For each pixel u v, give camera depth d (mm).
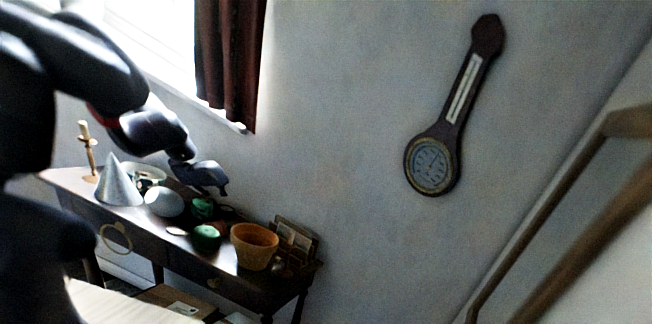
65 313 666
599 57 826
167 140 880
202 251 1006
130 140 825
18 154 493
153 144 866
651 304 291
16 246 514
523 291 624
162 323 860
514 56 852
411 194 1115
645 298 303
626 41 800
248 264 1033
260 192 1202
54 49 509
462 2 805
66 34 523
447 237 1190
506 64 864
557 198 756
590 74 849
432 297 1364
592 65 837
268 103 1015
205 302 1459
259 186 1188
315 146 1071
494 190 1063
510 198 1070
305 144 1072
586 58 831
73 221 551
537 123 933
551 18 797
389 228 1205
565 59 839
